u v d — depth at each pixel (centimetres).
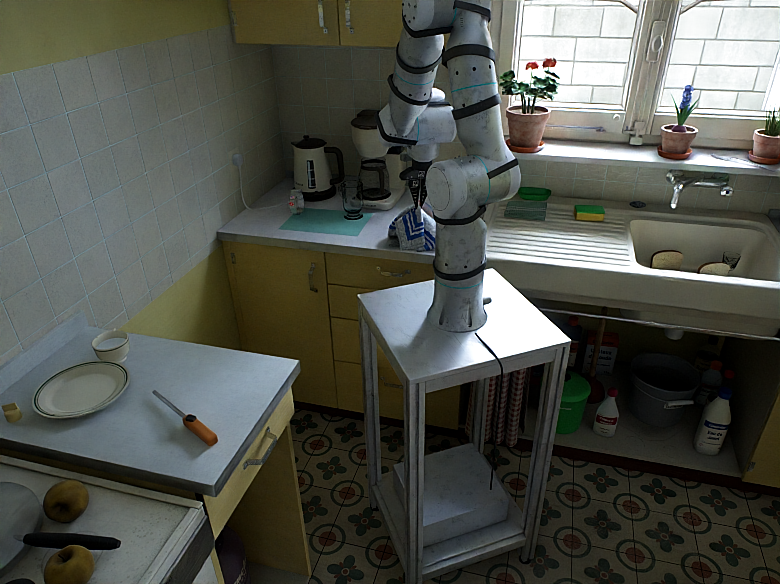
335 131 240.0
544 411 155.0
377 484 198.4
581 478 218.4
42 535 97.0
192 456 112.1
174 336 191.3
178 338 193.6
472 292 143.8
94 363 134.8
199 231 197.6
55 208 138.8
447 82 218.4
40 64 129.9
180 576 100.8
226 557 155.6
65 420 121.3
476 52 125.4
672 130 194.7
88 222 149.4
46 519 103.7
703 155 198.6
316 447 234.0
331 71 228.0
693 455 211.8
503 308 156.6
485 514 179.8
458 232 134.7
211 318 211.8
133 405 125.1
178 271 189.0
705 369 235.3
